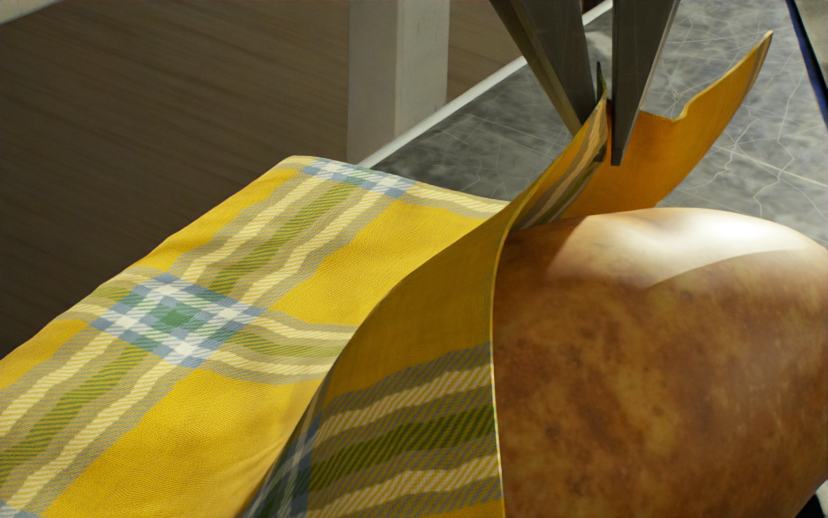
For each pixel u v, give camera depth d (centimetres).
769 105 48.2
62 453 36.6
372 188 44.3
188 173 120.0
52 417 37.3
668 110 47.9
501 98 48.1
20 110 126.2
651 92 48.5
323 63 110.6
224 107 116.2
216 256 41.9
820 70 49.3
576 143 32.8
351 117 72.8
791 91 48.8
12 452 36.5
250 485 34.4
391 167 45.5
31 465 36.3
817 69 49.7
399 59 70.2
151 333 39.6
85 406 37.7
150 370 38.7
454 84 106.1
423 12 70.1
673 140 36.0
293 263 41.8
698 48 50.4
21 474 36.1
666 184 37.2
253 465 35.4
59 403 37.7
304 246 42.3
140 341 39.4
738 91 37.9
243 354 39.2
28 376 38.1
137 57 118.5
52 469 36.3
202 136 118.1
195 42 115.3
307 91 112.1
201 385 38.4
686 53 50.2
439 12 70.7
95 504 35.6
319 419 31.5
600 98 34.3
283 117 113.9
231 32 113.4
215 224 42.9
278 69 112.6
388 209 43.6
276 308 40.5
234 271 41.5
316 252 42.2
